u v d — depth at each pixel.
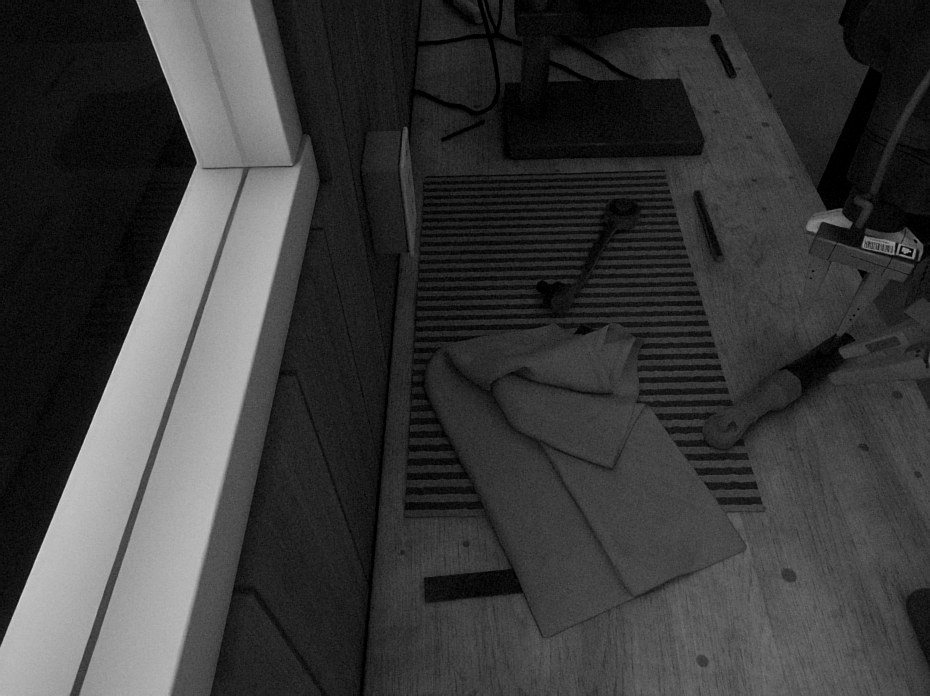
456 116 1.265
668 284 0.978
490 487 0.770
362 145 0.730
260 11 0.439
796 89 2.958
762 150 1.177
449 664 0.667
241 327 0.414
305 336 0.476
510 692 0.650
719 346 0.908
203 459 0.357
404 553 0.738
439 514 0.763
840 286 0.971
